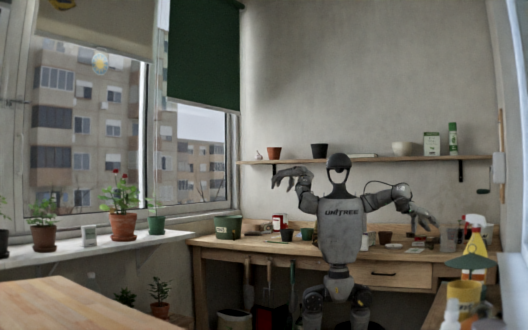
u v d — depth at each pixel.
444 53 2.396
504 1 1.592
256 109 3.036
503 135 1.793
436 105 2.429
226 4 2.870
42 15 1.592
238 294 3.003
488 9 2.000
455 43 2.358
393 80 2.561
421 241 2.212
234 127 3.076
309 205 1.903
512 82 1.595
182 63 2.456
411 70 2.502
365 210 1.892
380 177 2.604
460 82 2.352
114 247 1.653
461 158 2.199
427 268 1.870
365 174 2.652
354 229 1.860
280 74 2.945
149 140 2.310
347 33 2.705
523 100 1.531
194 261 2.513
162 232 2.002
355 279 2.044
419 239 2.215
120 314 0.874
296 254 2.154
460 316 1.000
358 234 1.863
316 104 2.815
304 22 2.855
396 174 2.554
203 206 2.795
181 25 2.445
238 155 3.099
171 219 2.434
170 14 2.356
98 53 1.988
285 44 2.926
